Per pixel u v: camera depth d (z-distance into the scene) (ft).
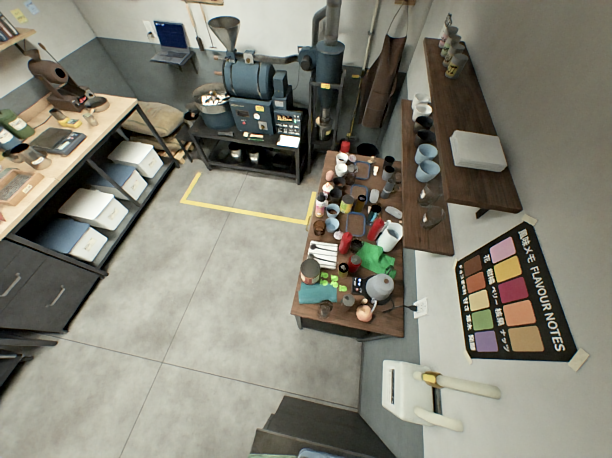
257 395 5.455
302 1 5.653
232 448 4.969
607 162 1.248
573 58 1.552
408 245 2.593
